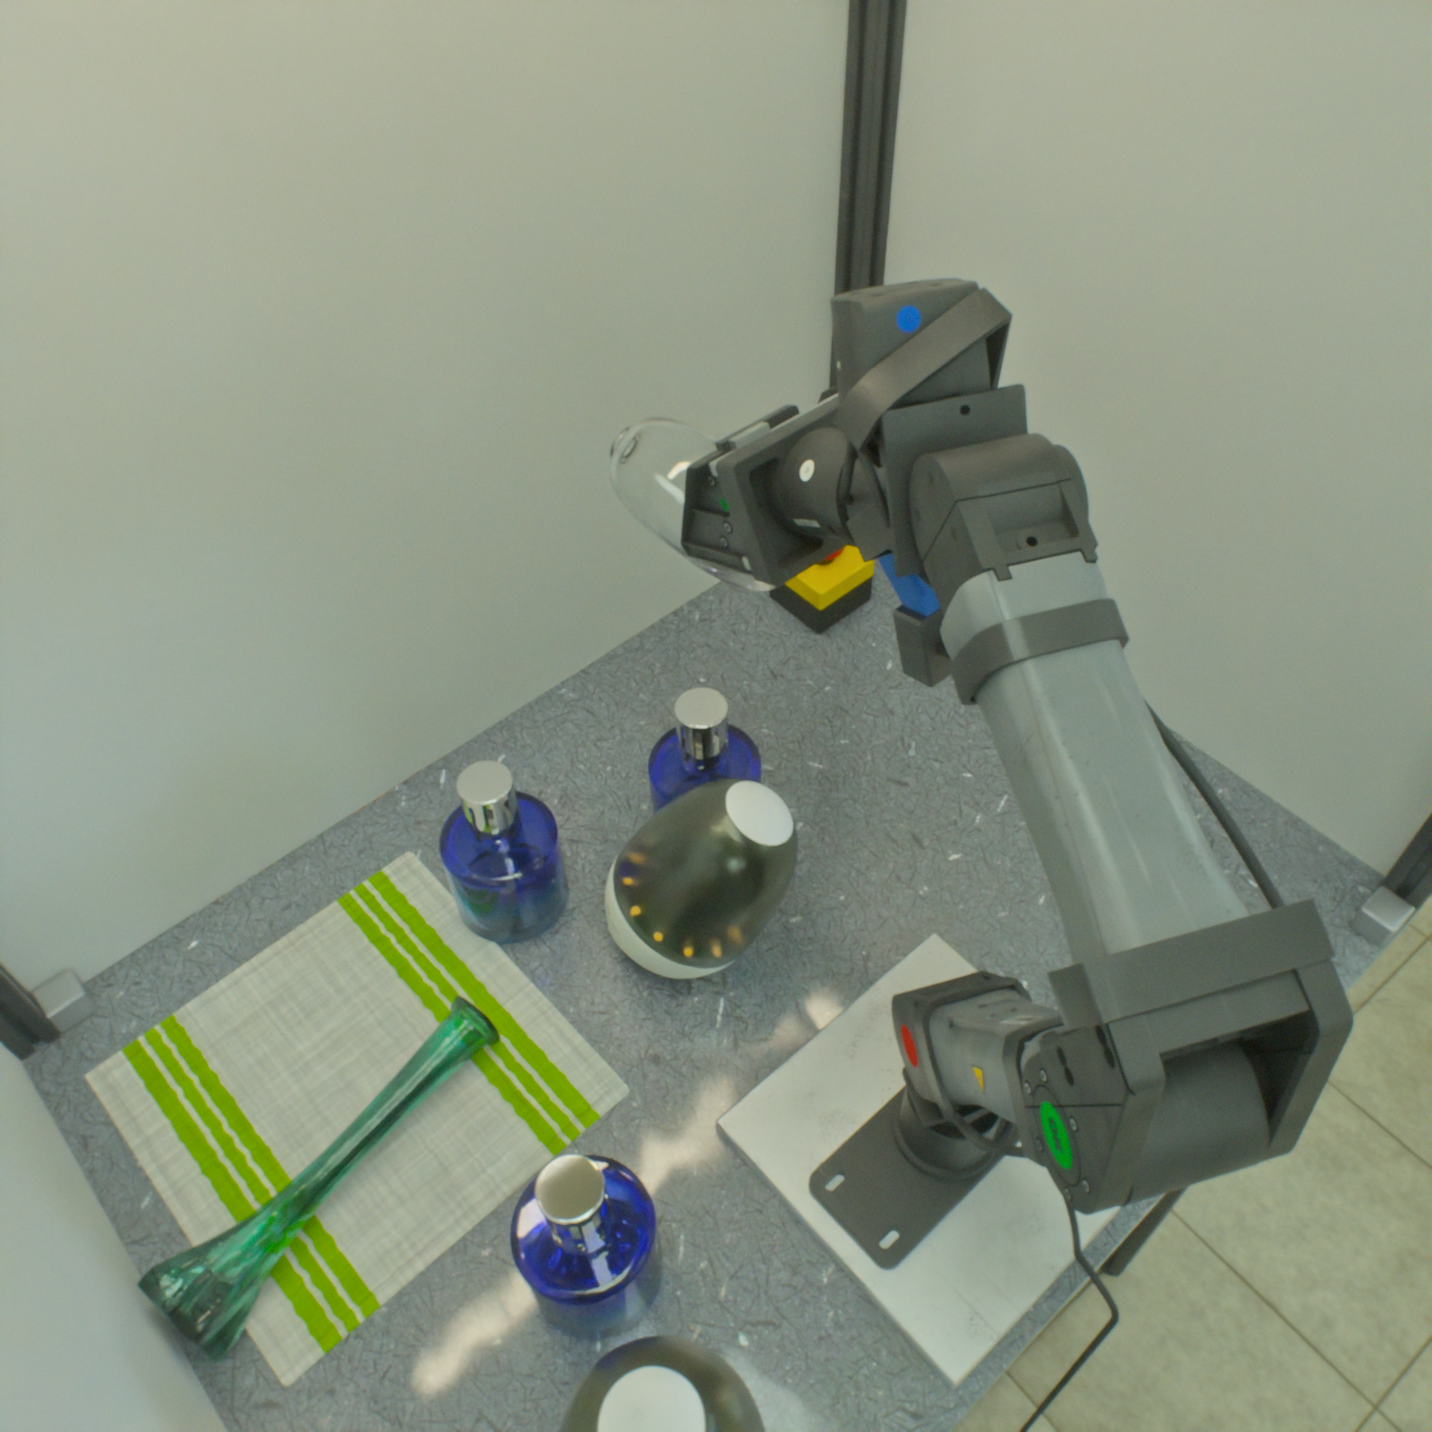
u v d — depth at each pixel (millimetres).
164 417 717
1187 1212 1699
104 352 672
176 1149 854
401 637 948
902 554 571
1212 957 432
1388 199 701
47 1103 878
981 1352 753
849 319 565
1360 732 915
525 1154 847
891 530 569
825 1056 873
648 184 854
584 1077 881
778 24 849
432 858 1000
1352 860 982
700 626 1155
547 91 760
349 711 957
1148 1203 820
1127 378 905
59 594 737
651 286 911
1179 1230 1685
